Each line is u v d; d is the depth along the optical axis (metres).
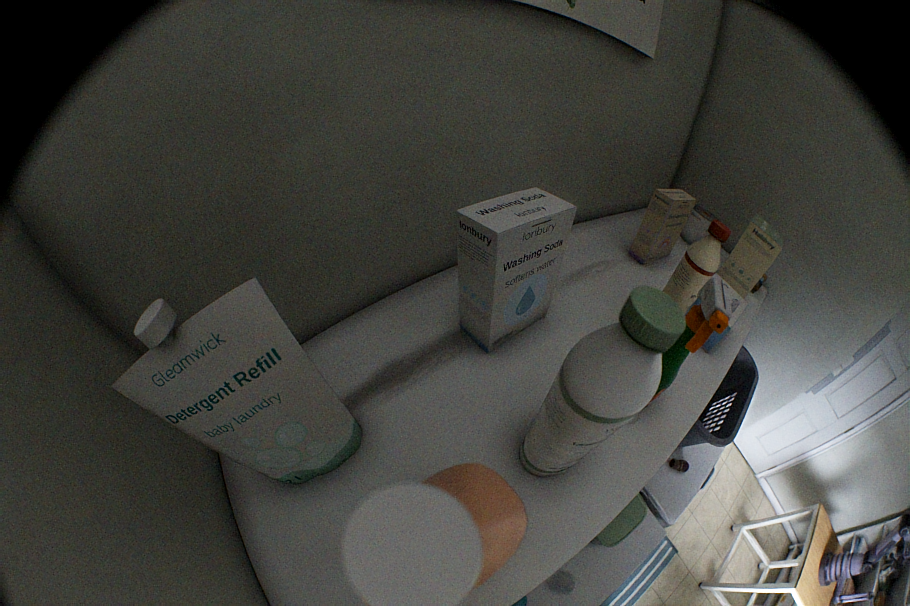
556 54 0.214
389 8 0.097
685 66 0.229
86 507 0.086
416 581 0.076
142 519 0.154
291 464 0.298
